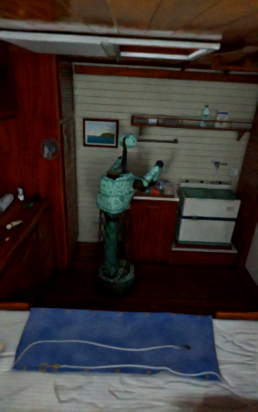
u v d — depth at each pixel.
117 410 1.050
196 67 2.597
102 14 0.744
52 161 2.374
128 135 2.147
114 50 1.563
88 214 3.309
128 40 1.303
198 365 1.224
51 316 1.446
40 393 1.091
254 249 2.687
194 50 1.634
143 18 0.769
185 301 2.593
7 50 1.988
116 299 2.571
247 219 2.840
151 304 2.535
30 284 2.054
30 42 1.388
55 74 2.075
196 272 3.023
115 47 1.368
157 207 2.699
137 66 2.603
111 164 3.031
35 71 2.066
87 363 1.209
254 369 1.239
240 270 2.954
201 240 2.967
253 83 2.641
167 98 2.727
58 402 1.066
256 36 1.028
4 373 1.158
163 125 2.658
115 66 2.605
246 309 2.543
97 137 2.891
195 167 3.040
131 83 2.679
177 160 3.006
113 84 2.674
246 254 2.834
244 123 2.646
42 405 1.051
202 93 2.704
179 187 3.057
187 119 2.630
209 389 1.141
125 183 2.141
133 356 1.253
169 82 2.663
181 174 3.077
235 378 1.193
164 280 2.862
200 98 2.725
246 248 2.837
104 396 1.095
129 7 0.630
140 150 2.960
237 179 3.098
